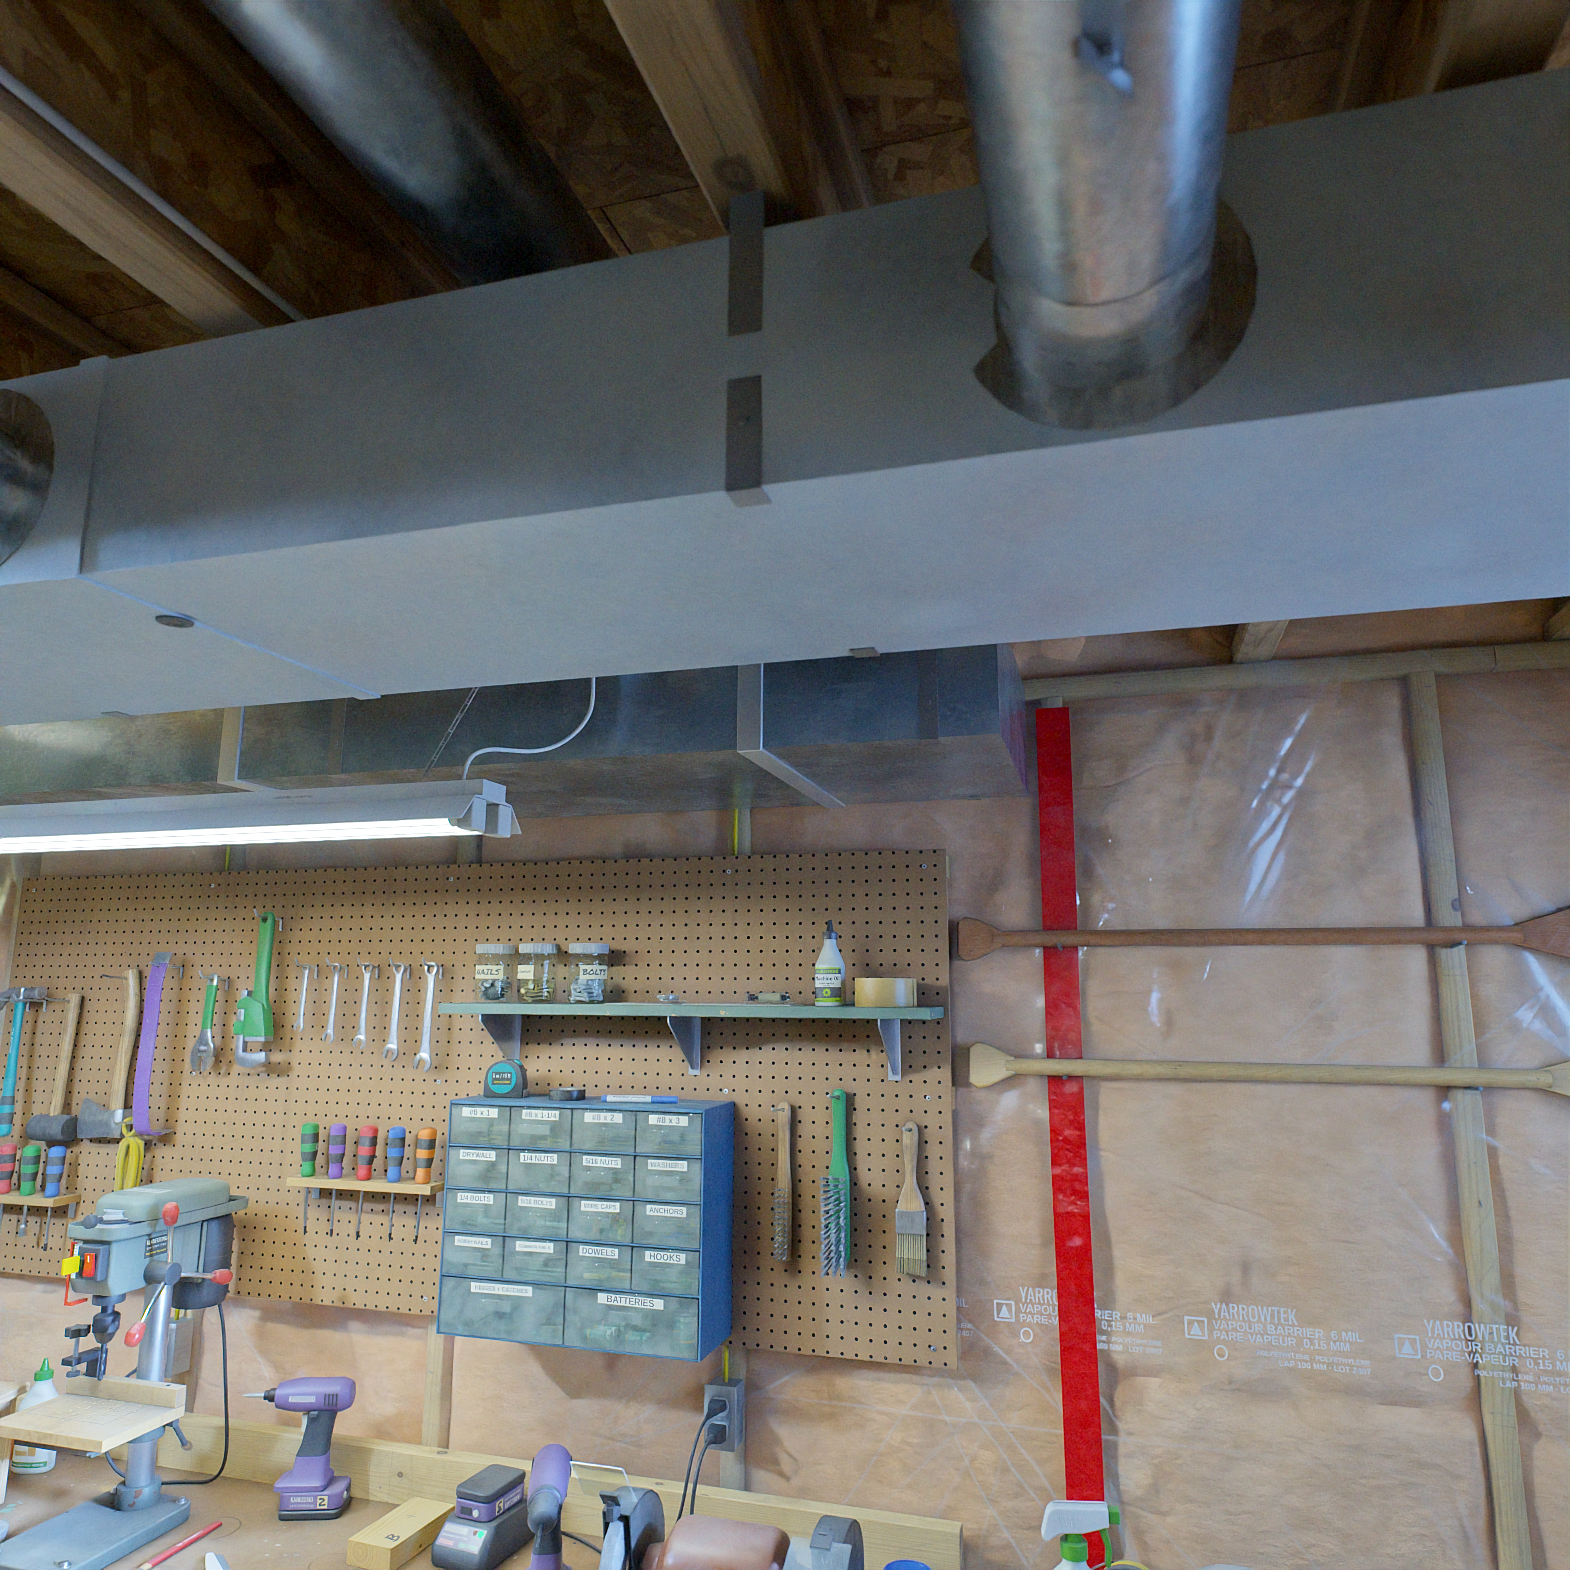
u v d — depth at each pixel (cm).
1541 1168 169.1
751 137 75.0
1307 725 190.1
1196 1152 183.2
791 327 77.2
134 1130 233.6
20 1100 250.0
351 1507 203.5
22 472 96.4
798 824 212.7
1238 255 68.9
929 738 151.3
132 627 106.5
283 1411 223.3
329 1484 202.7
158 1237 200.3
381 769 176.7
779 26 89.3
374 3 70.1
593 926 216.7
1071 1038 191.0
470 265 91.4
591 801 203.0
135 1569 181.6
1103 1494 177.1
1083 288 60.5
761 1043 202.7
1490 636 186.3
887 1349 186.9
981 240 74.3
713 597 96.7
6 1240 244.1
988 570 90.1
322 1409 203.2
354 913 233.2
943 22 93.2
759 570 90.5
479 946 211.3
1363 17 88.4
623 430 79.8
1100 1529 138.9
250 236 98.9
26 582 94.9
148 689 128.4
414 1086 221.8
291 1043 231.9
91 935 252.6
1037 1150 190.7
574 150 107.7
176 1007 242.1
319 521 86.6
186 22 89.6
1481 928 174.0
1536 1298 166.1
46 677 123.4
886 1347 187.0
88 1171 241.1
